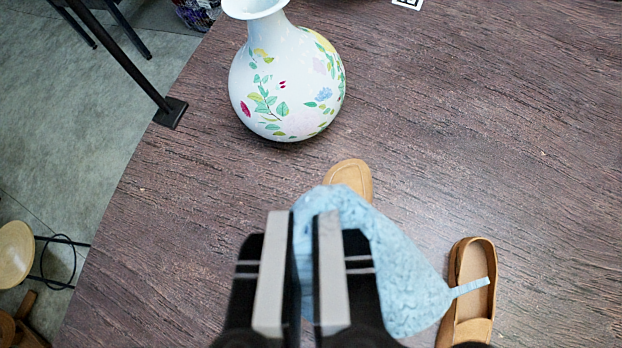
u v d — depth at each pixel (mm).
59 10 1683
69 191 1702
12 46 2339
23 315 1434
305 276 85
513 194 523
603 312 432
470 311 464
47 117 1943
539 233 494
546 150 540
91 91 1942
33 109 2002
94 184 1691
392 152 574
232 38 706
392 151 575
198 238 563
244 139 616
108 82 1940
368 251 80
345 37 669
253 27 392
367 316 64
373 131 591
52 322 1440
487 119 574
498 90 591
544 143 545
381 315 64
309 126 500
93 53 2079
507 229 505
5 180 1816
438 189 543
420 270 94
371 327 56
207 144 622
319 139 598
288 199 568
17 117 2007
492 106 581
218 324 510
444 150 564
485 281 177
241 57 467
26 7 2529
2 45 2367
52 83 2059
